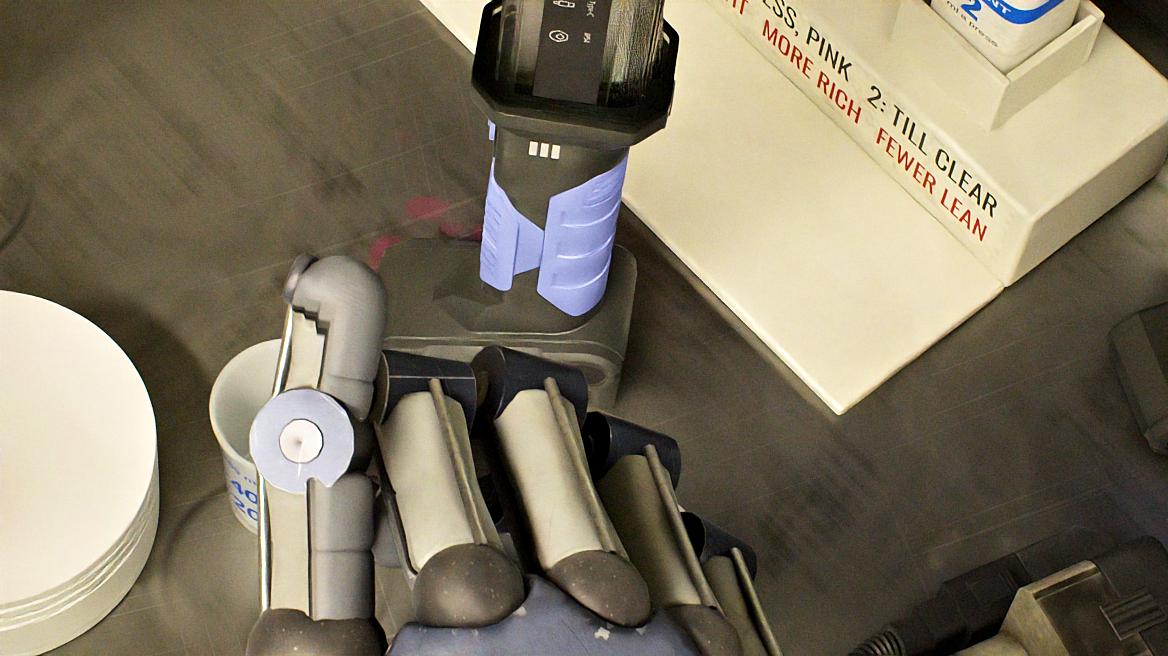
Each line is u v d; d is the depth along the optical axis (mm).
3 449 1053
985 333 1163
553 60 963
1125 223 1193
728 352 1150
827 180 1184
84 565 1034
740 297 1155
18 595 1027
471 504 495
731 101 1199
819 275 1163
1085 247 1186
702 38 1212
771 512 1118
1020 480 1133
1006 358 1158
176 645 1074
